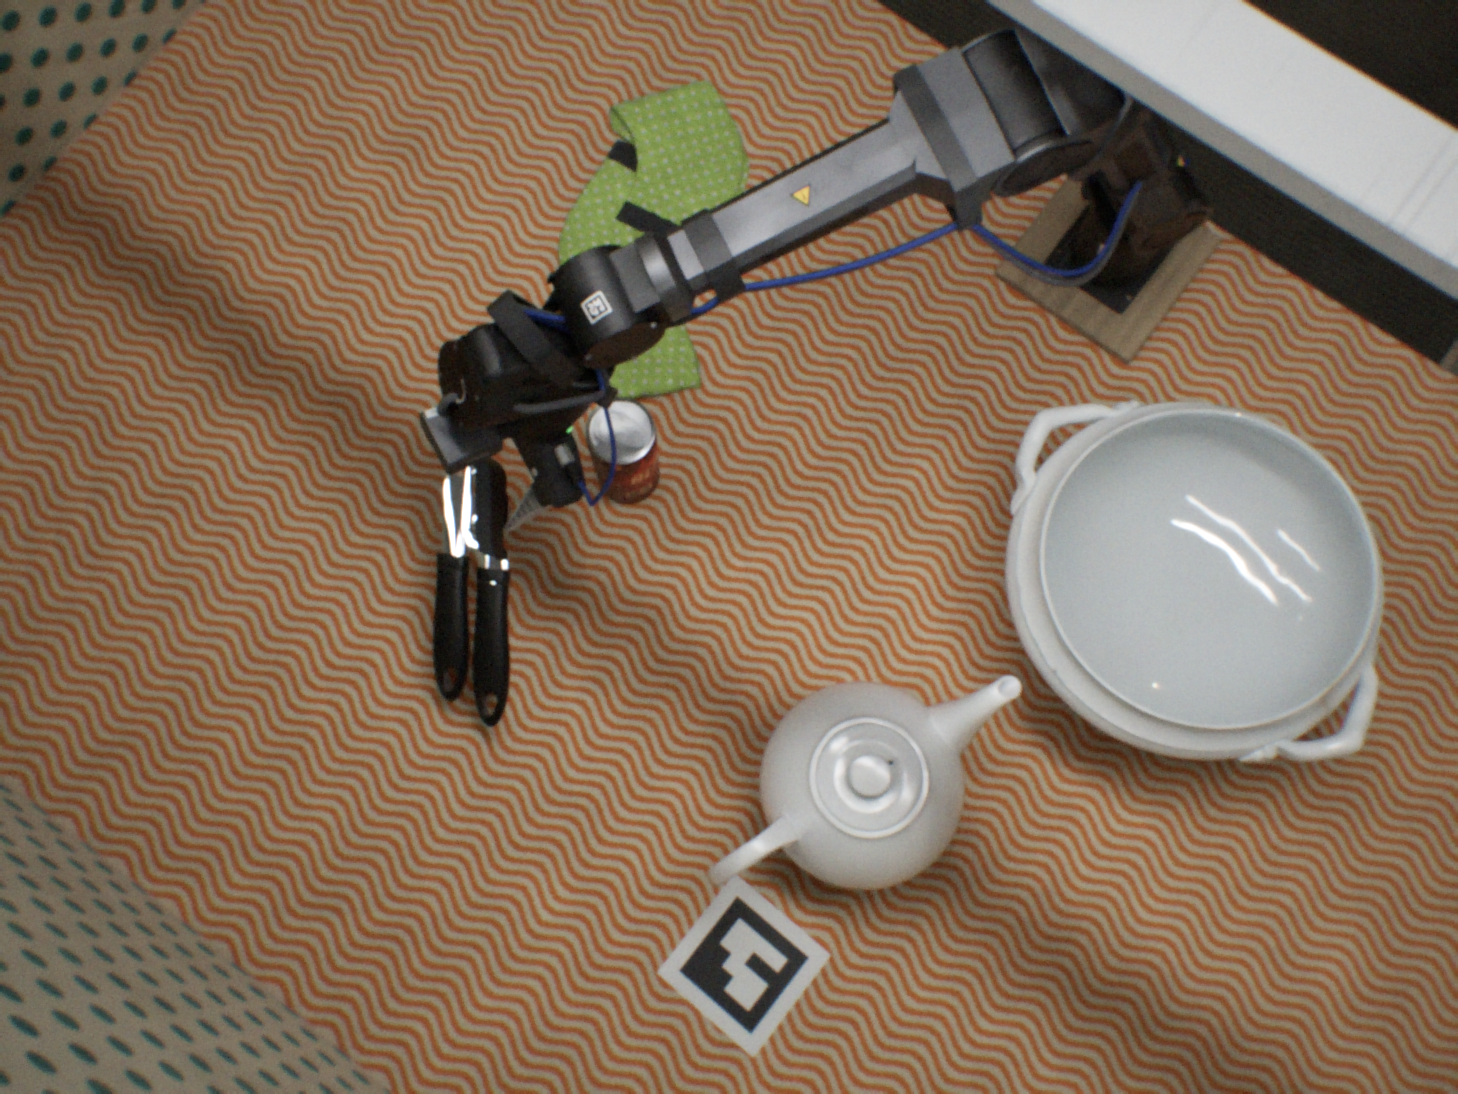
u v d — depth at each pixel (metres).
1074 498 1.211
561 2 1.411
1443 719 1.265
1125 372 1.331
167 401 1.324
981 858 1.238
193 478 1.309
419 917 1.227
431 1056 1.204
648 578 1.290
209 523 1.300
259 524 1.300
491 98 1.389
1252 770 1.255
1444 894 1.234
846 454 1.314
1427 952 1.224
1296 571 1.203
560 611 1.283
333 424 1.320
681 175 1.360
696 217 0.970
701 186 1.361
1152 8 0.488
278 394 1.326
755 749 1.257
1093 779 1.253
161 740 1.259
